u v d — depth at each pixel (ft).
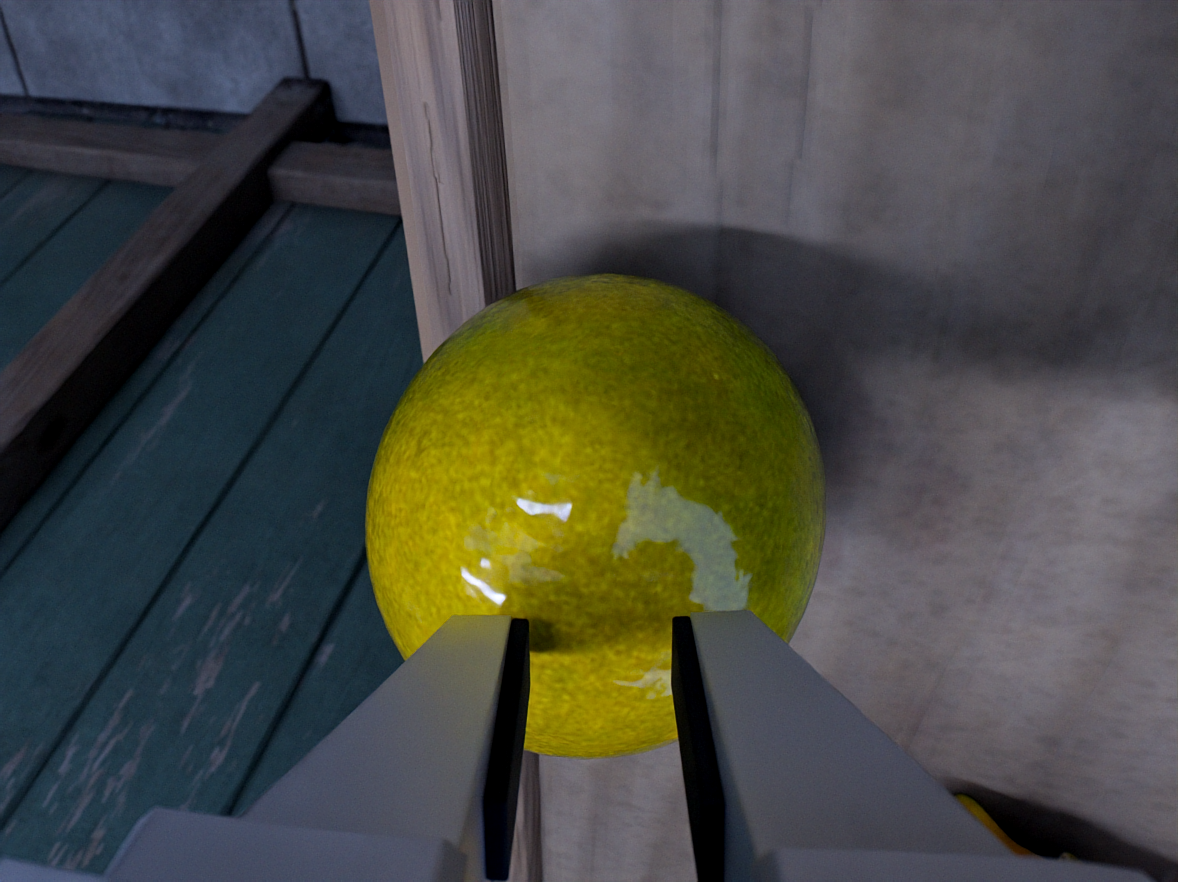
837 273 0.470
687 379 0.390
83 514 2.698
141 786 1.963
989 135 0.400
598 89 0.477
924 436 0.496
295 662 2.195
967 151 0.408
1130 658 0.510
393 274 3.425
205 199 3.603
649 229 0.506
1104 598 0.496
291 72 4.360
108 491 2.763
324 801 0.221
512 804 0.257
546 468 0.374
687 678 0.287
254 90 4.505
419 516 0.401
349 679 2.138
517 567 0.364
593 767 0.834
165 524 2.629
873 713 0.635
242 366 3.148
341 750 0.247
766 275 0.489
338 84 4.285
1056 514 0.482
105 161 4.257
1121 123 0.369
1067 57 0.367
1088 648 0.520
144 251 3.377
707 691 0.272
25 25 4.925
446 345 0.467
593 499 0.362
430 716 0.265
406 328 3.172
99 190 4.274
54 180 4.395
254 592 2.388
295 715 2.077
